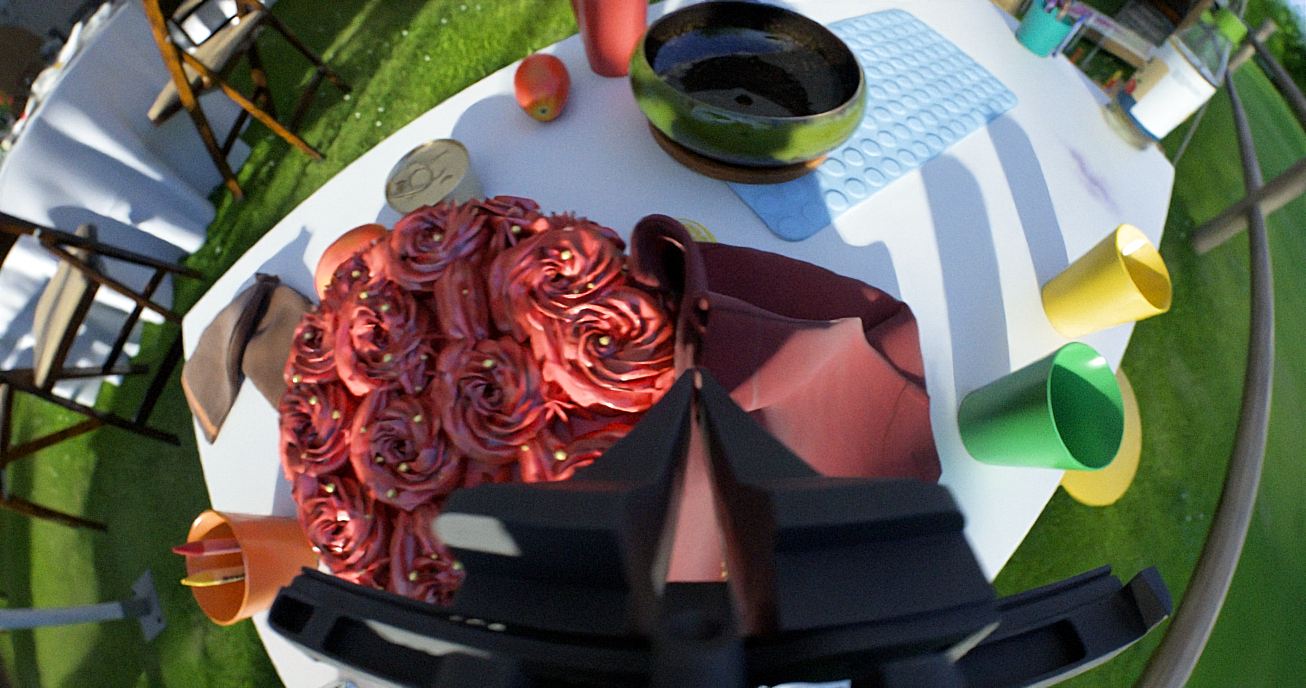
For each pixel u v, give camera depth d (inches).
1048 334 9.47
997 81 13.10
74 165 18.31
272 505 8.61
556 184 11.42
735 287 9.44
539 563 2.08
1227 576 9.80
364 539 5.06
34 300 17.72
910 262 10.30
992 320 9.68
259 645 23.67
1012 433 6.71
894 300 9.10
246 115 37.86
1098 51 51.13
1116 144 12.42
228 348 8.79
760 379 5.13
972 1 16.09
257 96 39.31
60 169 16.70
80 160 18.94
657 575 2.99
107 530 25.82
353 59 48.69
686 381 4.49
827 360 6.95
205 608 5.38
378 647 2.10
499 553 2.07
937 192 11.10
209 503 28.02
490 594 2.13
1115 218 10.89
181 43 53.58
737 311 5.02
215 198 41.93
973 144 11.86
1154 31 50.00
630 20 10.65
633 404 5.85
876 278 10.17
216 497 8.62
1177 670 9.00
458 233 6.73
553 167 11.65
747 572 2.59
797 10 14.55
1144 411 27.58
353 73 47.90
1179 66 7.69
